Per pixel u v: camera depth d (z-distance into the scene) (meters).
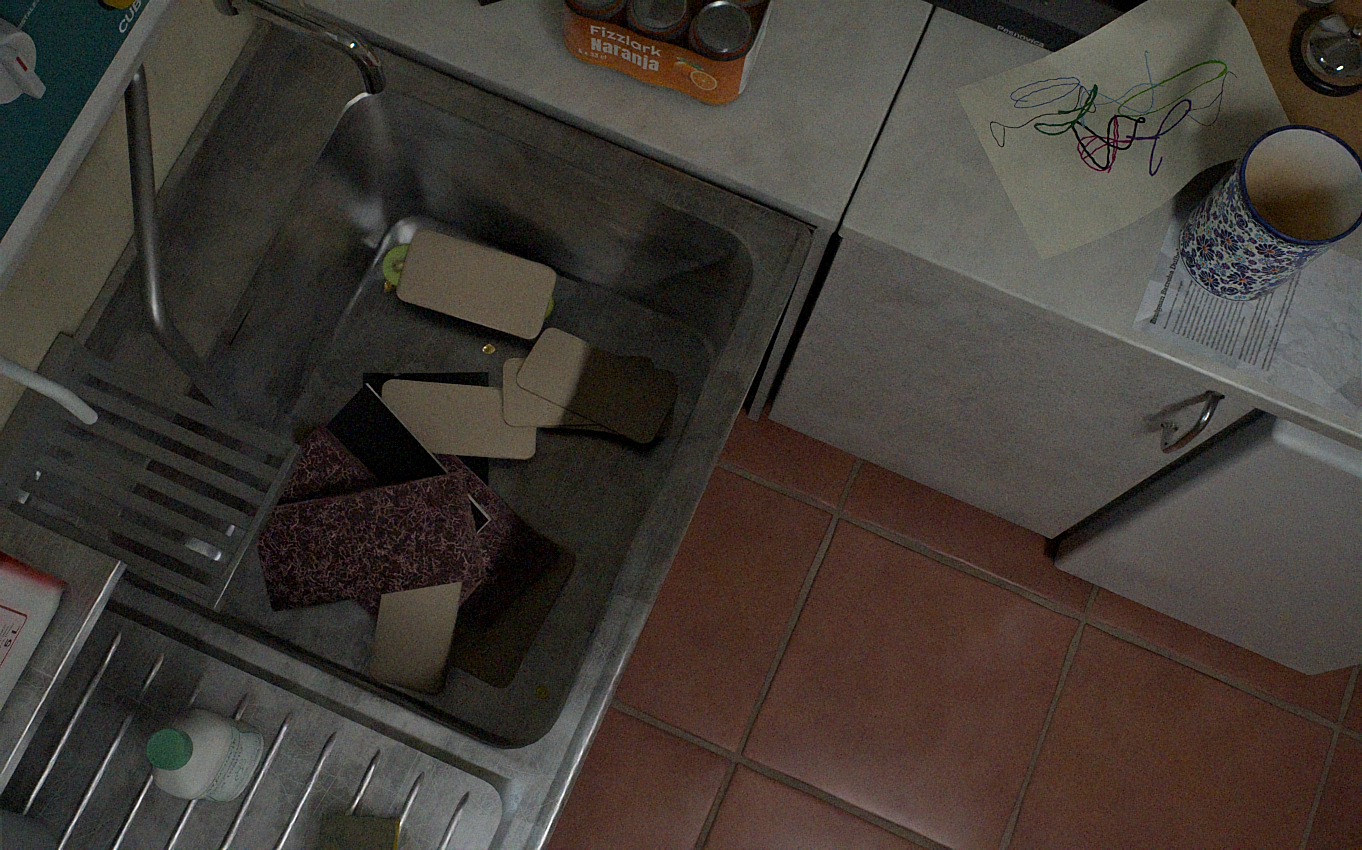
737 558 2.306
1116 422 1.722
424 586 1.578
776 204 1.511
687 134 1.511
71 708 1.340
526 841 1.315
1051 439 1.856
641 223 1.556
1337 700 2.275
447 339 1.740
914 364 1.817
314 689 1.346
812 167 1.505
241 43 1.452
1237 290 1.449
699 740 2.229
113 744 1.330
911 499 2.341
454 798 1.329
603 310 1.756
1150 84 1.514
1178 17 1.505
